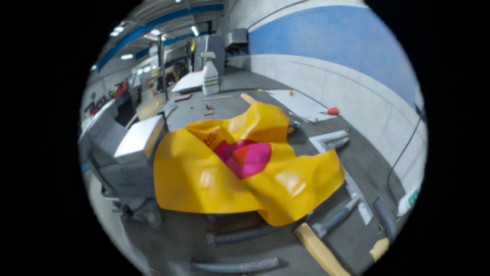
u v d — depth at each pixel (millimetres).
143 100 4216
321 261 69
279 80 954
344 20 178
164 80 889
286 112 451
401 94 102
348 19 152
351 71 325
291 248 112
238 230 129
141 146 84
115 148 76
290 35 598
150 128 111
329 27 292
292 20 490
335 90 463
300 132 347
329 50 387
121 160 72
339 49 326
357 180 193
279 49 793
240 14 1291
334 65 406
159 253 67
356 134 346
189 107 506
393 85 132
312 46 479
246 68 1732
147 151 90
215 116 422
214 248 112
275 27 699
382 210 62
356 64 280
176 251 88
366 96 295
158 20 1618
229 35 1393
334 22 241
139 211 104
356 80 319
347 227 114
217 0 1954
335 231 117
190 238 118
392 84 135
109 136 70
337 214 130
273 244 122
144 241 70
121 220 69
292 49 653
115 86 3024
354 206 132
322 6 212
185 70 3788
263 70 1192
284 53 755
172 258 71
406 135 111
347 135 339
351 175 208
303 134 339
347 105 417
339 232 112
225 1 2077
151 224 103
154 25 1704
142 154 84
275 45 820
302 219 149
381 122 245
